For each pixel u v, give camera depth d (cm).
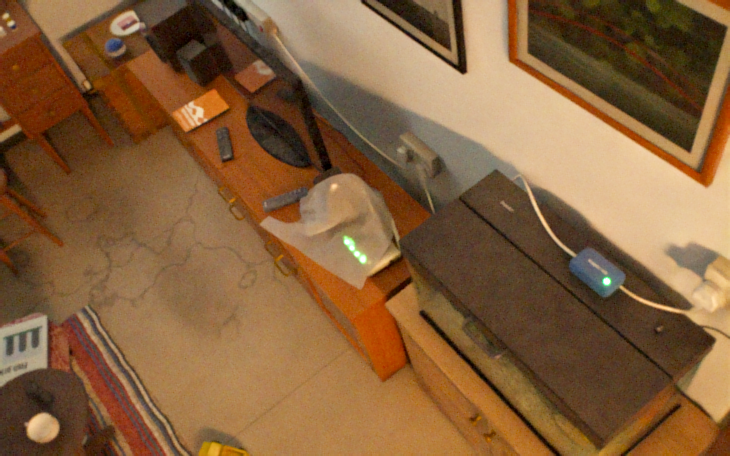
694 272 134.0
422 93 186.8
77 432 210.0
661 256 140.0
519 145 159.9
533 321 141.6
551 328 140.1
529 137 153.9
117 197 336.3
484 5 137.0
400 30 171.1
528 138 154.6
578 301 142.3
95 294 304.9
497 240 154.3
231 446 252.9
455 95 171.2
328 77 245.4
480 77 155.6
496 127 163.8
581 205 153.6
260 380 265.7
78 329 295.3
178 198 328.3
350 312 204.4
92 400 274.4
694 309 142.0
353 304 205.8
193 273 301.2
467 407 193.0
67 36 353.1
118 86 328.5
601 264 140.9
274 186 238.7
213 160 251.6
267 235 263.9
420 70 179.1
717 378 151.3
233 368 270.9
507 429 168.6
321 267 215.6
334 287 210.5
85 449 242.3
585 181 146.1
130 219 326.4
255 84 227.5
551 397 135.8
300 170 240.7
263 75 210.7
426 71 176.5
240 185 242.0
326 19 212.5
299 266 238.5
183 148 347.1
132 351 284.4
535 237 152.6
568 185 152.9
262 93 227.1
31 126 322.1
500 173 164.6
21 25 300.4
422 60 174.6
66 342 280.8
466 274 150.8
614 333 137.0
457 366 180.1
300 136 219.9
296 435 250.5
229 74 252.9
